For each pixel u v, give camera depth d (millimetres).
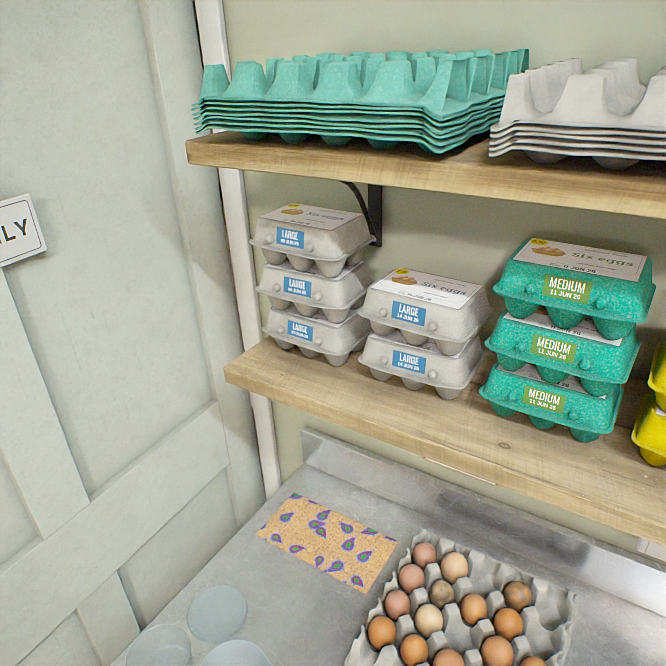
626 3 569
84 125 768
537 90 463
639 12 566
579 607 899
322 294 732
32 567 838
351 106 480
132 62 812
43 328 785
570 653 832
